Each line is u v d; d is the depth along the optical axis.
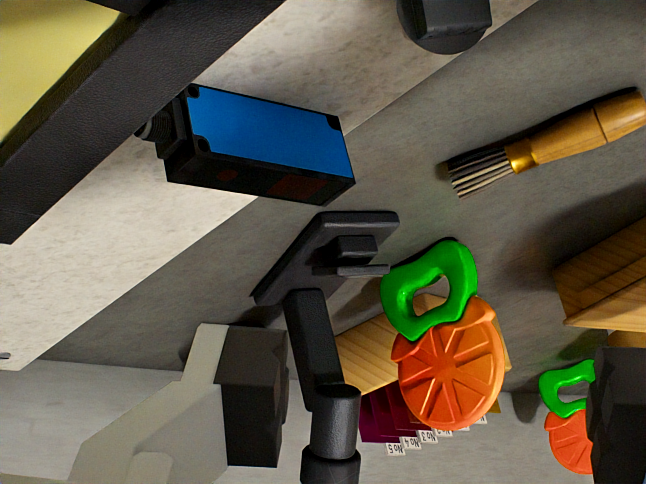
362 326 0.738
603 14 0.433
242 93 0.386
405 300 0.642
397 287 0.643
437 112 0.483
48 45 0.306
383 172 0.528
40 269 0.485
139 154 0.409
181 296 0.620
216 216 0.476
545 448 1.064
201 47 0.308
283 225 0.560
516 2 0.368
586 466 0.960
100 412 0.688
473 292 0.614
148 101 0.328
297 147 0.392
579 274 0.705
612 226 0.675
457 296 0.610
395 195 0.557
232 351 0.159
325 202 0.413
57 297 0.520
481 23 0.315
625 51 0.466
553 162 0.562
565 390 1.113
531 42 0.442
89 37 0.307
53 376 0.674
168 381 0.745
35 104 0.333
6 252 0.460
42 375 0.668
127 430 0.142
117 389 0.708
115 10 0.298
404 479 0.881
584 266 0.702
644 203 0.650
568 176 0.584
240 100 0.384
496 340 0.591
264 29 0.351
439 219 0.600
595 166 0.579
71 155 0.347
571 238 0.678
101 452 0.138
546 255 0.697
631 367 0.156
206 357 0.158
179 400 0.149
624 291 0.670
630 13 0.436
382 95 0.409
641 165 0.592
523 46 0.444
